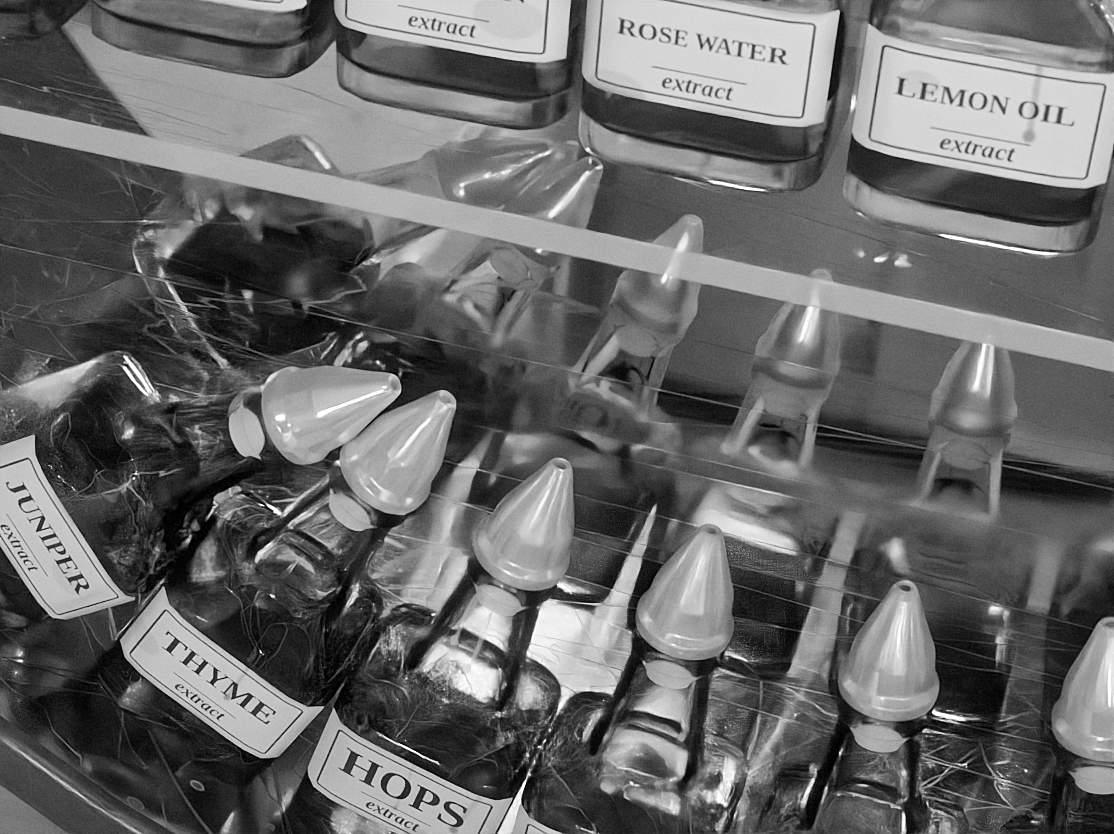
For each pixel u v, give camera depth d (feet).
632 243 1.922
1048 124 1.869
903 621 2.275
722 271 1.912
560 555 2.353
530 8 1.977
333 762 2.462
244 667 2.426
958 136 1.892
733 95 1.939
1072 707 2.259
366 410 2.322
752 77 1.927
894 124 1.902
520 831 2.447
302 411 2.326
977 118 1.881
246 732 2.471
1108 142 1.881
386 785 2.453
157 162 2.010
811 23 1.896
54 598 2.450
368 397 2.316
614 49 1.949
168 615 2.425
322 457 2.373
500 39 1.996
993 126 1.881
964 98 1.875
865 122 1.916
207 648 2.427
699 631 2.328
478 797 2.428
